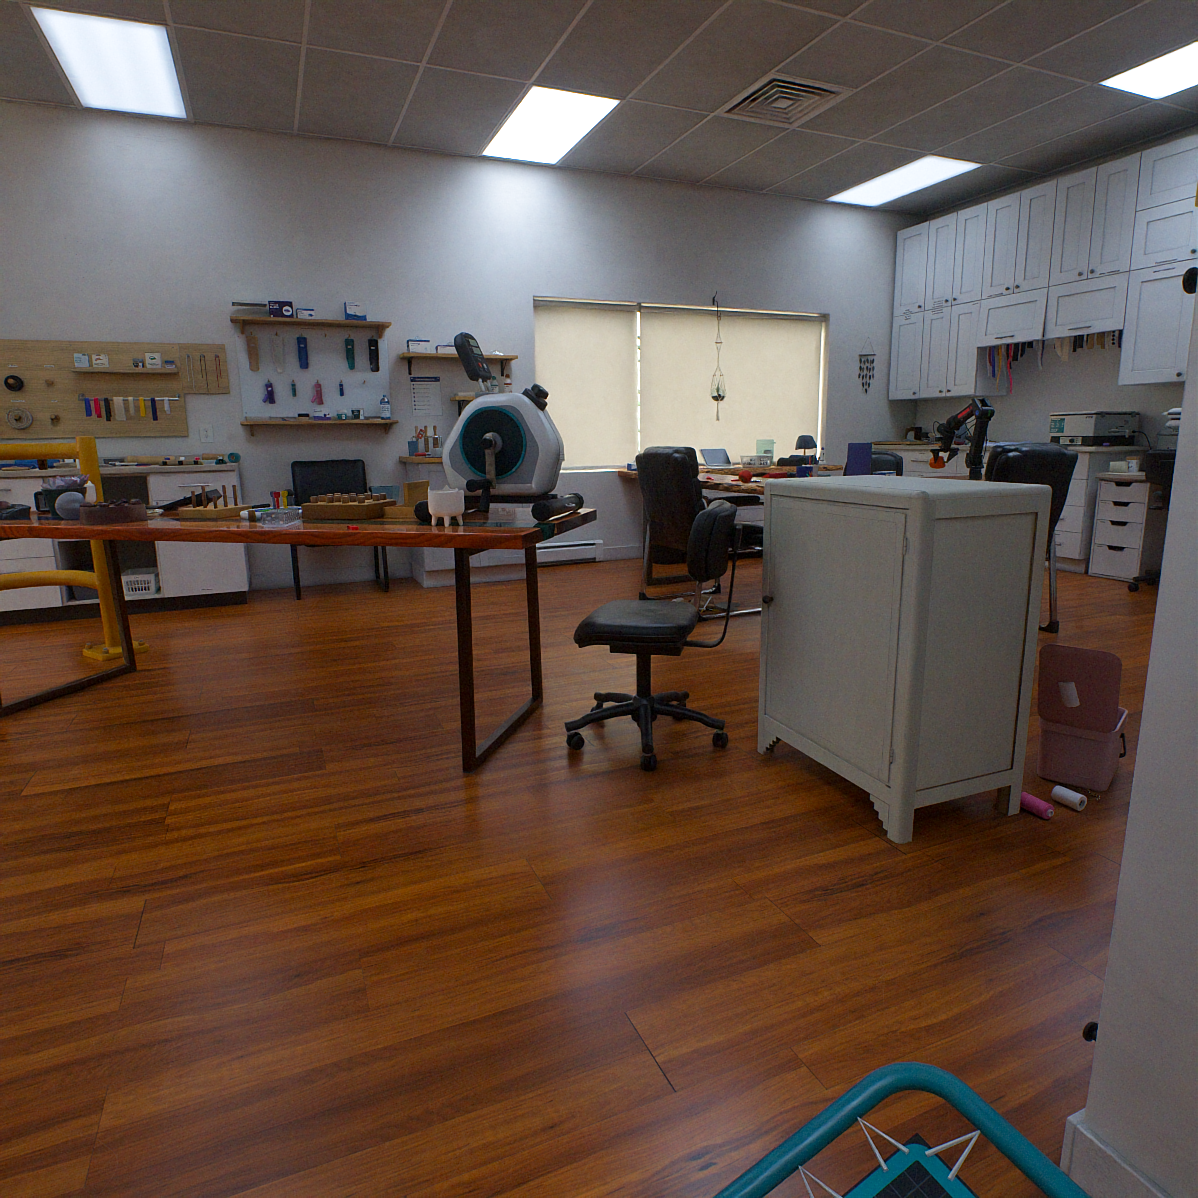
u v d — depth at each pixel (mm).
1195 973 867
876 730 1973
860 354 7132
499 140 5184
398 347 5527
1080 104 4715
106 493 4949
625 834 2008
